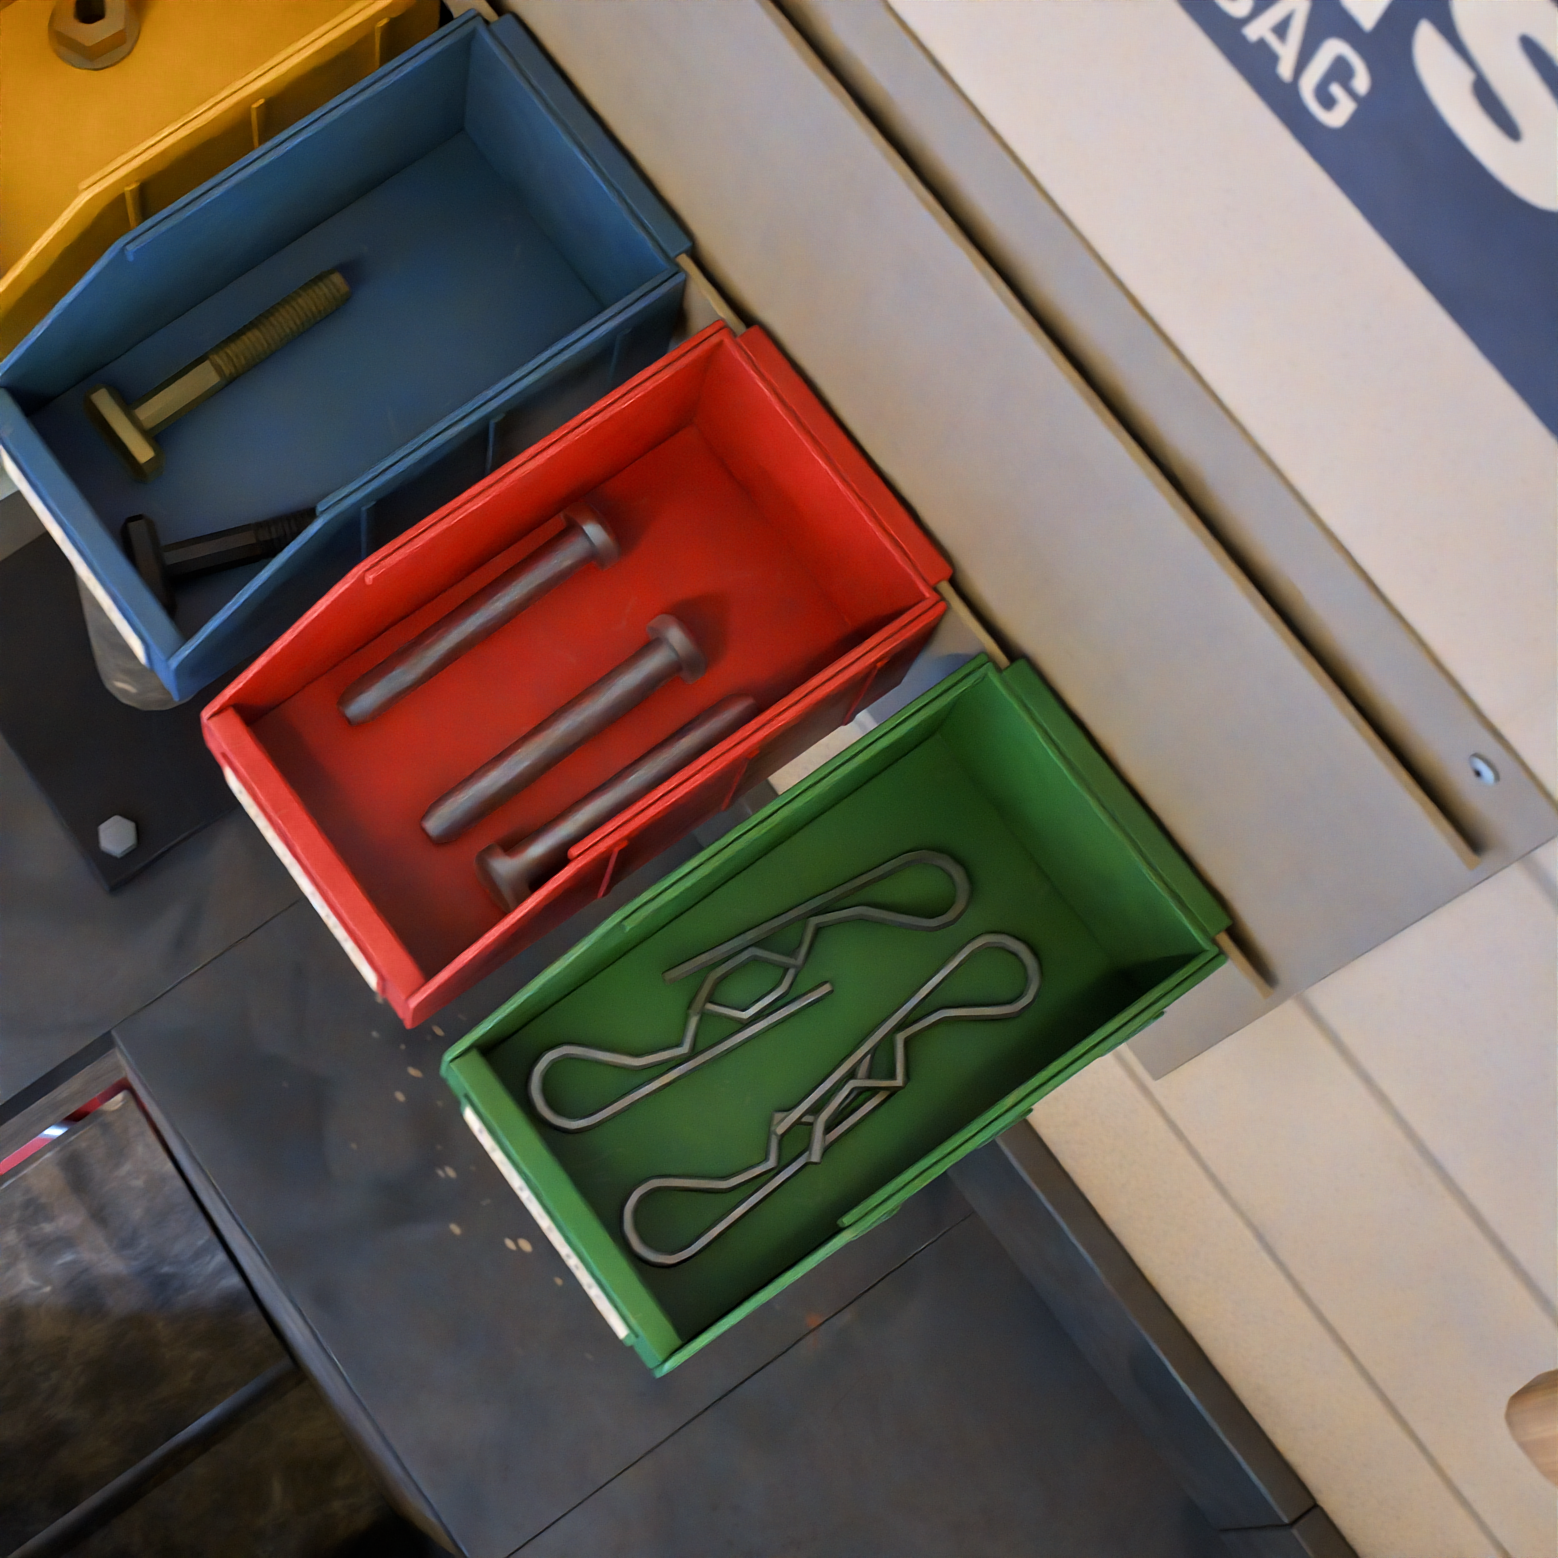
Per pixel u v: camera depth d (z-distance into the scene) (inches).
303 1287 46.37
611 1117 34.55
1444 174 21.36
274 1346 56.99
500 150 37.23
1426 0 20.40
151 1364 55.43
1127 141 25.23
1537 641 24.16
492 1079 33.46
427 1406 45.85
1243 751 29.90
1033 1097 31.77
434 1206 46.71
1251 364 25.57
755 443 35.31
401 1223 46.64
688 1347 32.42
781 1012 34.77
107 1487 56.67
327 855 34.20
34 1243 52.04
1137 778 32.61
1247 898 31.90
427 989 33.57
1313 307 24.20
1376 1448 38.60
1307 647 27.46
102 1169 51.90
